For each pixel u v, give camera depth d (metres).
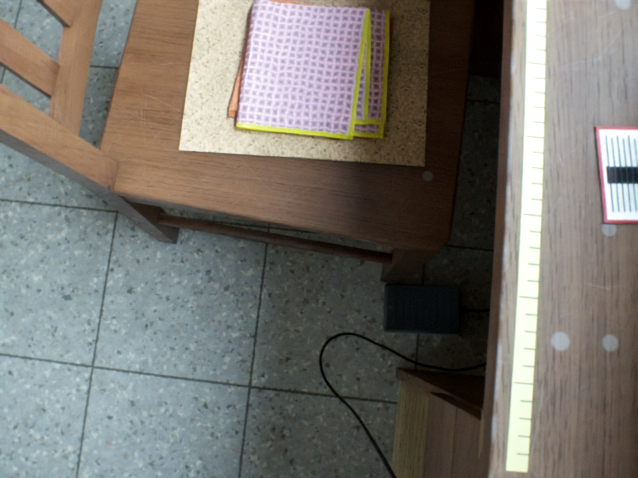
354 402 1.064
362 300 1.098
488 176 1.137
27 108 0.502
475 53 1.085
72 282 1.110
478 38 1.030
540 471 0.324
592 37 0.371
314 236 1.120
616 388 0.332
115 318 1.097
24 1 1.221
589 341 0.337
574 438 0.327
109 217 1.132
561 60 0.369
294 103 0.670
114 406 1.068
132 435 1.058
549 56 0.369
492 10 0.937
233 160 0.682
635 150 0.355
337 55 0.680
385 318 1.071
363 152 0.678
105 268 1.115
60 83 0.574
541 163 0.356
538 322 0.339
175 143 0.686
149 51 0.708
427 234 0.663
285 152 0.680
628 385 0.332
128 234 1.126
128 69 0.704
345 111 0.667
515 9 0.376
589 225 0.349
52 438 1.058
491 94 1.168
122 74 0.703
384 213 0.668
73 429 1.061
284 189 0.675
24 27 1.210
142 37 0.712
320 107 0.668
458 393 0.611
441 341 1.082
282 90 0.673
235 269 1.111
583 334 0.338
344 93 0.671
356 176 0.676
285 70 0.677
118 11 1.212
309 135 0.683
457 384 0.757
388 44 0.692
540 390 0.332
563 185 0.354
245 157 0.682
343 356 1.080
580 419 0.329
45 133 0.532
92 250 1.121
